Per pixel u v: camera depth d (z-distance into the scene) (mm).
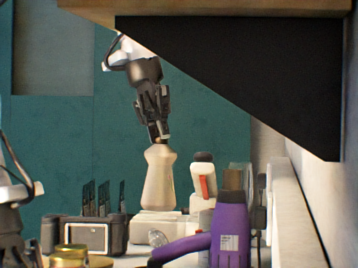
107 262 1690
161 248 1670
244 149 2872
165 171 1715
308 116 740
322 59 736
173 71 2884
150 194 1708
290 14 710
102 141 2921
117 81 2906
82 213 2072
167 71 2886
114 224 1849
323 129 739
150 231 1907
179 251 1660
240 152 2874
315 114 739
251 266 1712
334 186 839
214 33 745
